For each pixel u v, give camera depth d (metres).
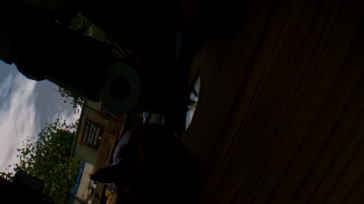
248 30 0.210
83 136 4.865
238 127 0.177
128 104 0.088
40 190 1.449
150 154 0.228
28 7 0.086
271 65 0.155
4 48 0.087
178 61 0.425
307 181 0.091
